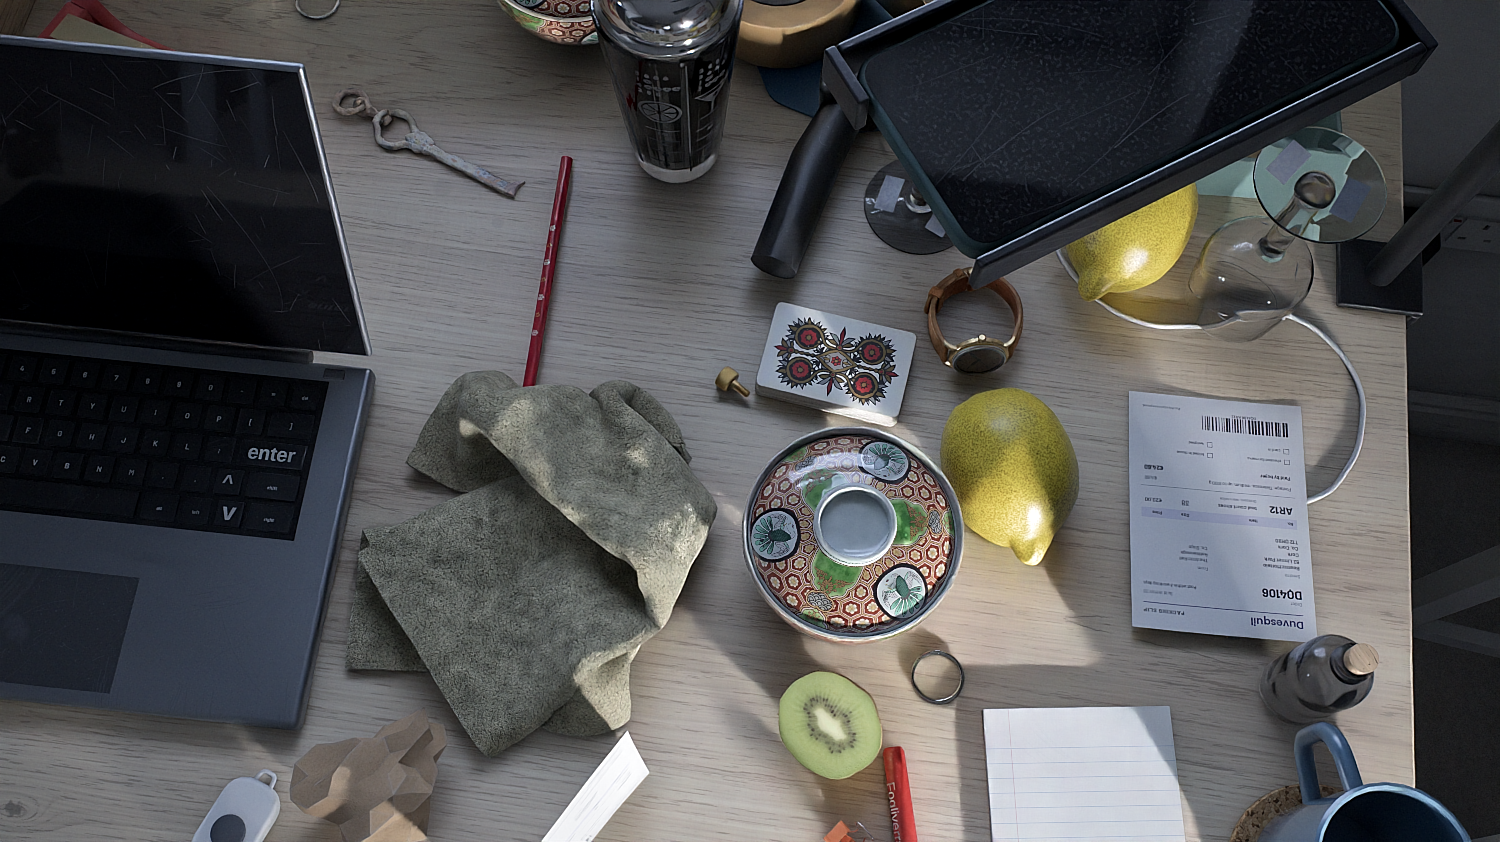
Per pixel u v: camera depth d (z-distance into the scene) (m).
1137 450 0.866
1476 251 1.302
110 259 0.816
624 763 0.714
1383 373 0.888
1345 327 0.899
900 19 0.423
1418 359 1.519
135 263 0.817
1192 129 0.413
